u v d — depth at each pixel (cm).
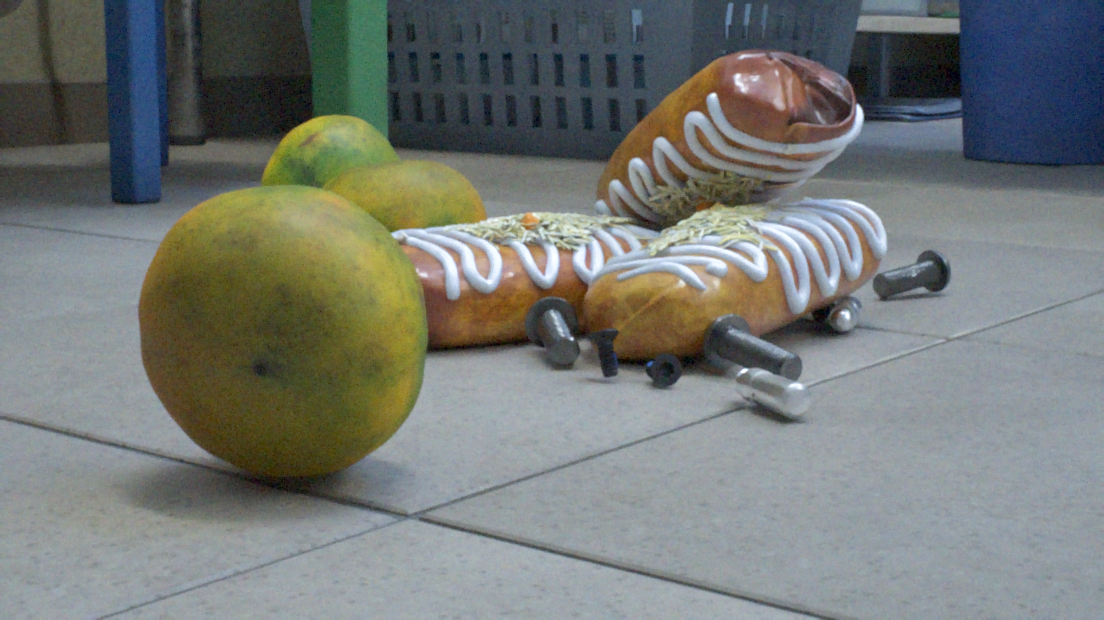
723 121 66.4
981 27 169.0
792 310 64.1
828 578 37.5
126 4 118.8
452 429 51.6
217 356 42.1
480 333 64.4
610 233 71.3
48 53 187.1
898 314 74.1
